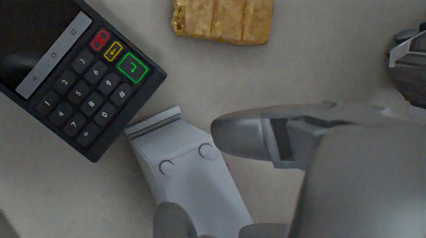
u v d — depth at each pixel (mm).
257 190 326
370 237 103
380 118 157
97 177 324
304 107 196
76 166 324
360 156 126
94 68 279
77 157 324
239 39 311
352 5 328
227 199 254
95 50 278
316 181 124
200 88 326
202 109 326
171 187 253
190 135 271
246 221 254
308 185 125
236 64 327
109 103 287
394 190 110
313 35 328
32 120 324
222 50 327
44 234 323
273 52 327
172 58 326
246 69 327
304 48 328
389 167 117
